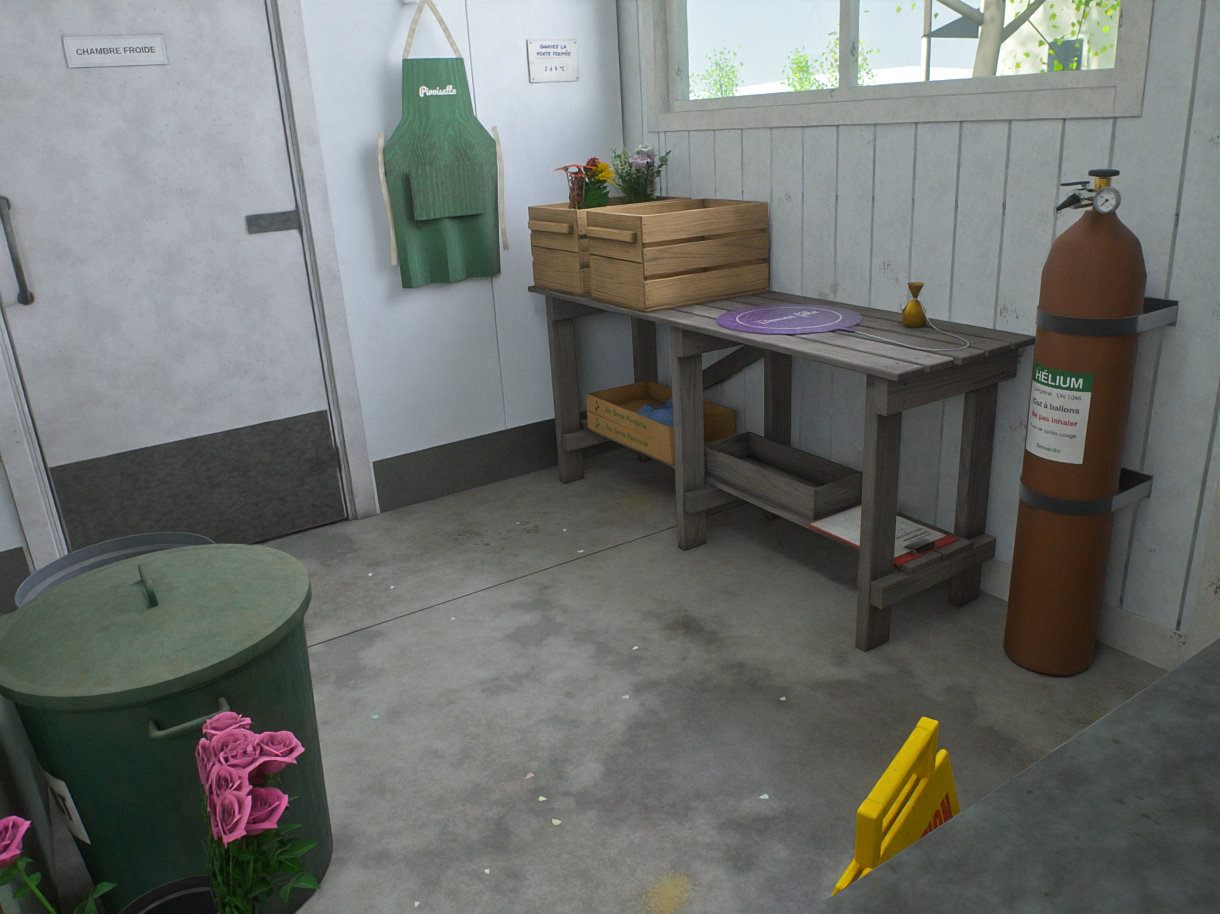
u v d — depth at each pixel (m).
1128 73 1.892
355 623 2.567
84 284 2.617
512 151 3.229
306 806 1.589
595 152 3.408
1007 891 0.456
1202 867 0.460
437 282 3.166
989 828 0.497
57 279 2.576
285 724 1.504
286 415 3.039
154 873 1.433
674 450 2.987
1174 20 1.797
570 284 3.078
